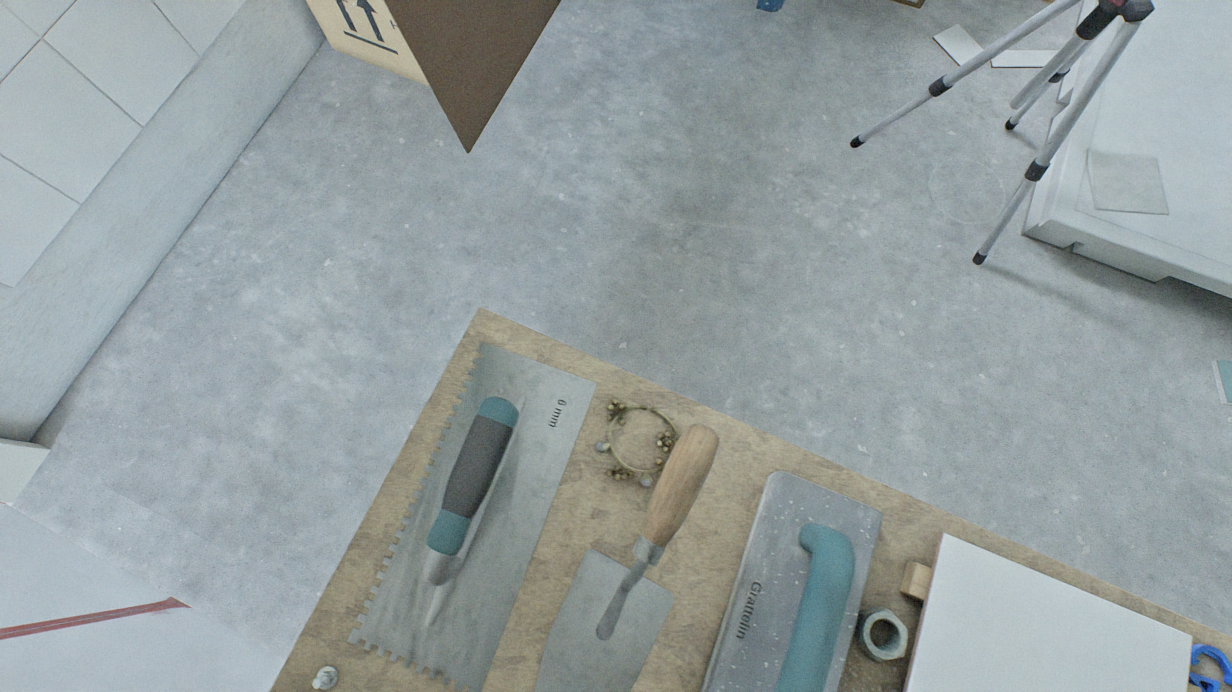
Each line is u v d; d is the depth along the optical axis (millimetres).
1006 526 1292
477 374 580
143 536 1297
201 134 1450
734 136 1600
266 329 1441
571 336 1431
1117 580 1257
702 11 1732
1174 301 1448
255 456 1349
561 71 1670
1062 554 1274
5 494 1297
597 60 1680
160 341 1434
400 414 1376
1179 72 1519
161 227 1450
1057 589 496
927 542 531
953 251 1493
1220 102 1494
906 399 1379
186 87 1365
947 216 1523
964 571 501
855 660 503
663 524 459
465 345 590
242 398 1390
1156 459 1333
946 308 1446
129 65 1220
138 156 1325
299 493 1323
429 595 520
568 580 524
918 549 529
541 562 528
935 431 1356
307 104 1641
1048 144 1208
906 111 1413
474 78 1500
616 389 576
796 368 1403
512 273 1482
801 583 504
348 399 1387
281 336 1436
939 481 1322
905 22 1714
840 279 1471
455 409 570
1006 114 1616
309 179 1568
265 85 1569
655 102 1636
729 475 550
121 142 1267
